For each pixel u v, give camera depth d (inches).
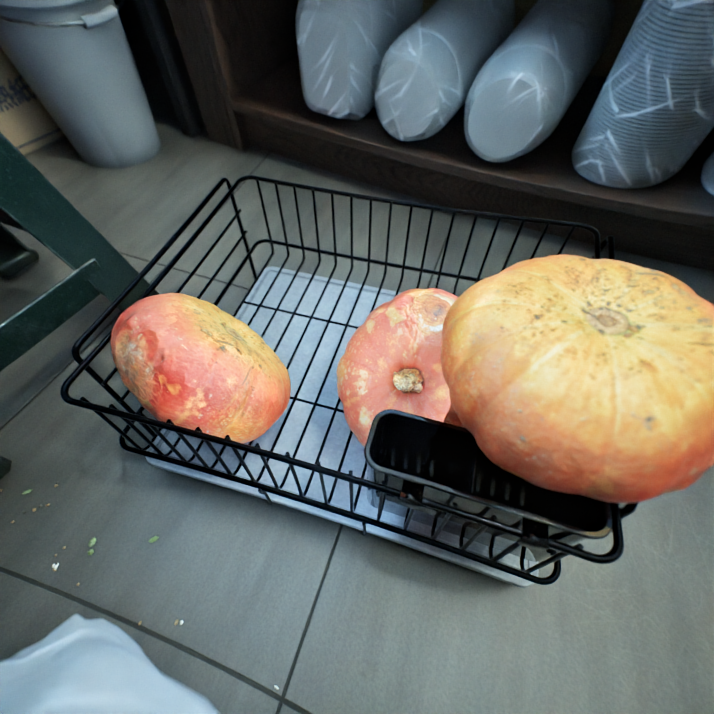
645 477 8.93
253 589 17.28
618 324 10.13
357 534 18.37
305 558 17.87
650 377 9.04
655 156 24.69
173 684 7.61
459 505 12.24
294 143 35.82
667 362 9.21
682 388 8.94
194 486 19.82
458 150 29.85
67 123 33.51
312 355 20.86
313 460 18.69
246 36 34.17
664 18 21.48
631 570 17.63
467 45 27.85
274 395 15.30
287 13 37.13
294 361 22.04
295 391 20.91
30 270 28.89
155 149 37.36
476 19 28.78
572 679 15.69
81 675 7.22
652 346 9.52
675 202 25.30
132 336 13.71
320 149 34.87
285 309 24.34
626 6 32.08
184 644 16.38
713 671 15.98
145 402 13.78
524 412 9.29
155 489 19.81
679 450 8.74
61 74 30.60
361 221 31.92
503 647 16.14
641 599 17.08
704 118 23.22
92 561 18.16
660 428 8.67
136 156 36.12
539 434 9.21
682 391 8.92
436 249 29.76
